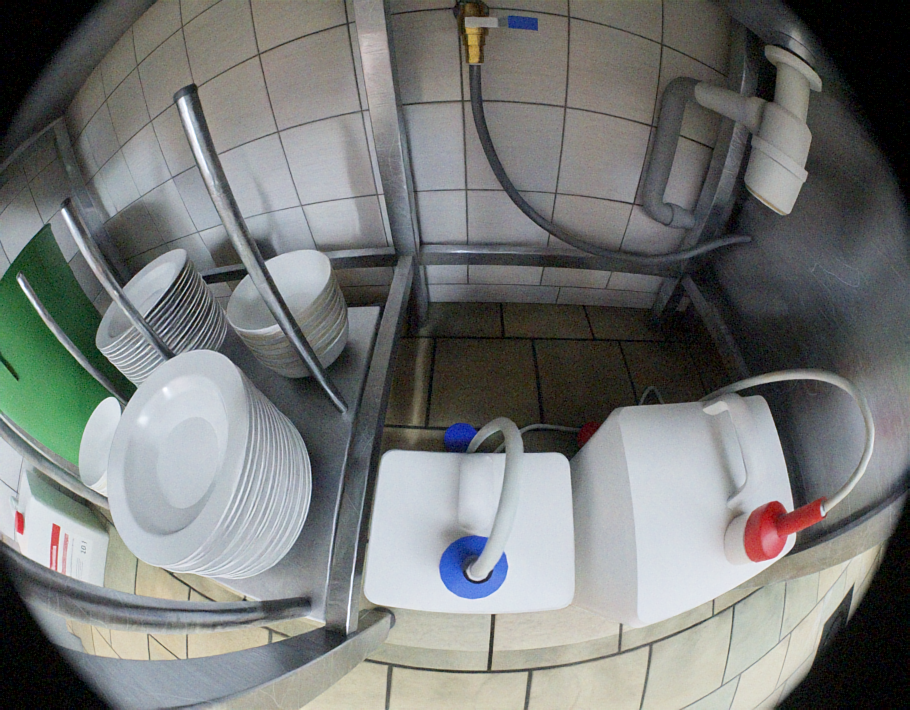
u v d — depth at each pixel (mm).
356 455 305
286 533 226
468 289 674
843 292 123
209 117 339
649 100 297
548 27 244
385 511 240
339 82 334
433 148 431
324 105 364
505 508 106
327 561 263
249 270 196
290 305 392
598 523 223
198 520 154
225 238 571
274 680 74
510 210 513
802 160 89
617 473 205
